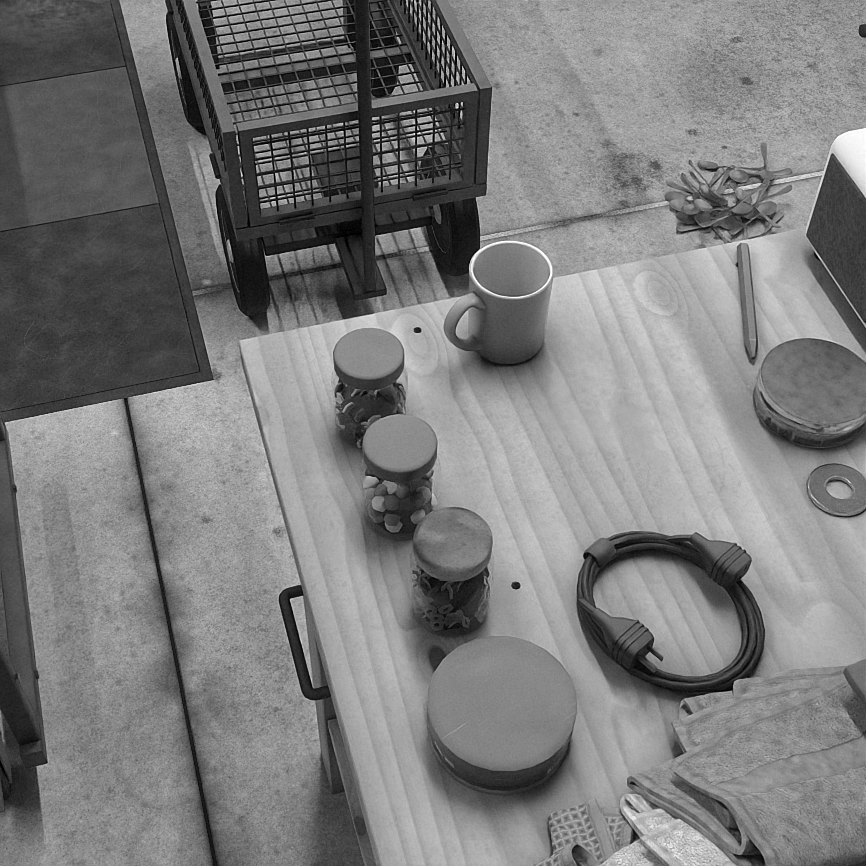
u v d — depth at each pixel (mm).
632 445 1260
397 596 1154
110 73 2997
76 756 1981
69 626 2118
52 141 2848
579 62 3051
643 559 1180
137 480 2298
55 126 2879
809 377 1266
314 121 2128
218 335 2511
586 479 1234
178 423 2378
